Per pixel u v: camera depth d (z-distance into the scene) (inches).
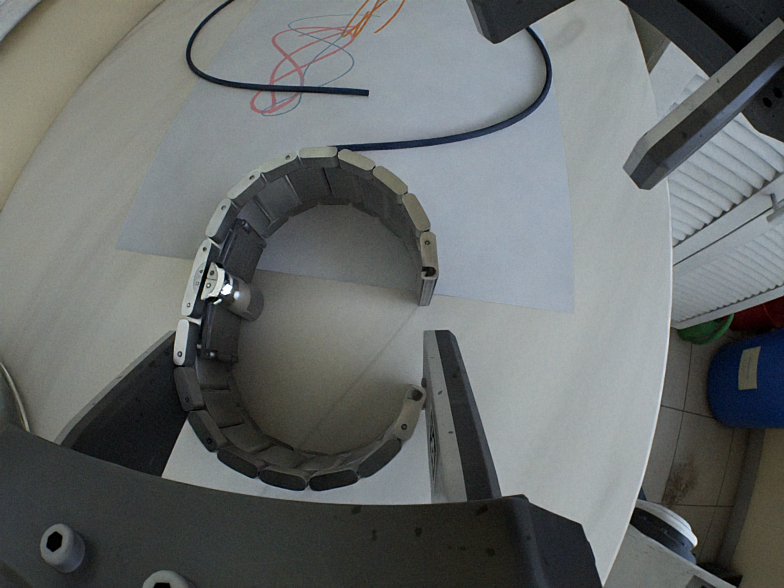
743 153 11.52
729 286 22.14
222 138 5.77
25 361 4.50
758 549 20.45
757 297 20.99
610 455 4.04
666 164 2.11
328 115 5.82
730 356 31.86
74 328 4.72
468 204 5.20
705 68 2.74
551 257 4.93
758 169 11.54
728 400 30.12
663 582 8.03
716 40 2.22
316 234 5.10
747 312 32.30
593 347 4.52
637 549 10.15
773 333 26.11
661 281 4.79
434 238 3.68
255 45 6.71
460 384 2.77
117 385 2.59
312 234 5.10
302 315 4.75
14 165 5.94
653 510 11.48
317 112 5.86
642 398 4.26
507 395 4.37
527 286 4.80
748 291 21.53
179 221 5.26
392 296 4.81
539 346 4.56
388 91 5.98
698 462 31.99
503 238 5.03
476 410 2.52
